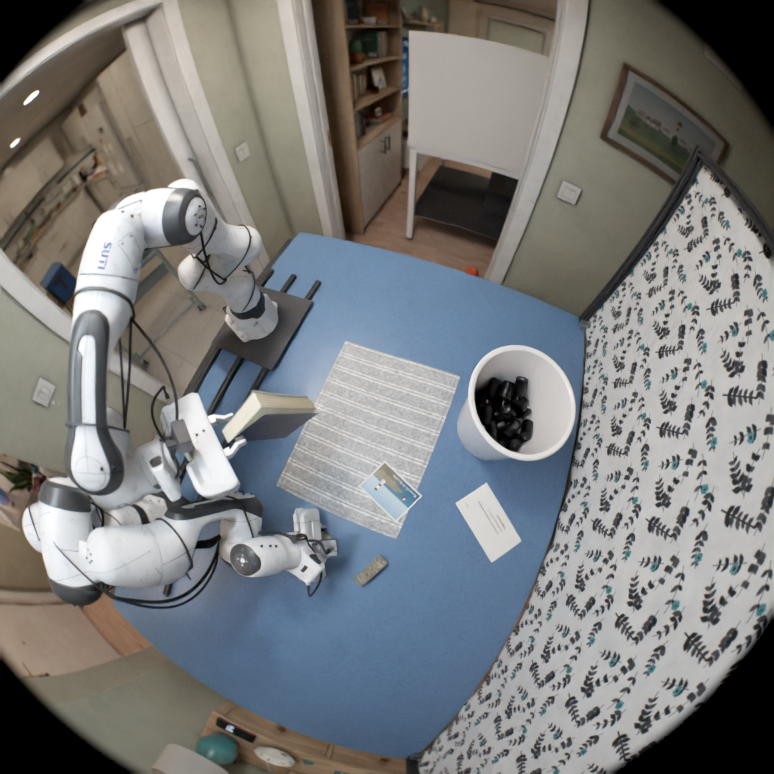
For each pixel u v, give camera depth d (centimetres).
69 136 154.4
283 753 30.3
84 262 25.9
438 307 103.1
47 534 18.4
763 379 14.6
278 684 51.6
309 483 80.3
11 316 40.6
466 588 65.5
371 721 44.5
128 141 146.2
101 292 27.7
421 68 94.5
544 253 120.3
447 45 76.7
